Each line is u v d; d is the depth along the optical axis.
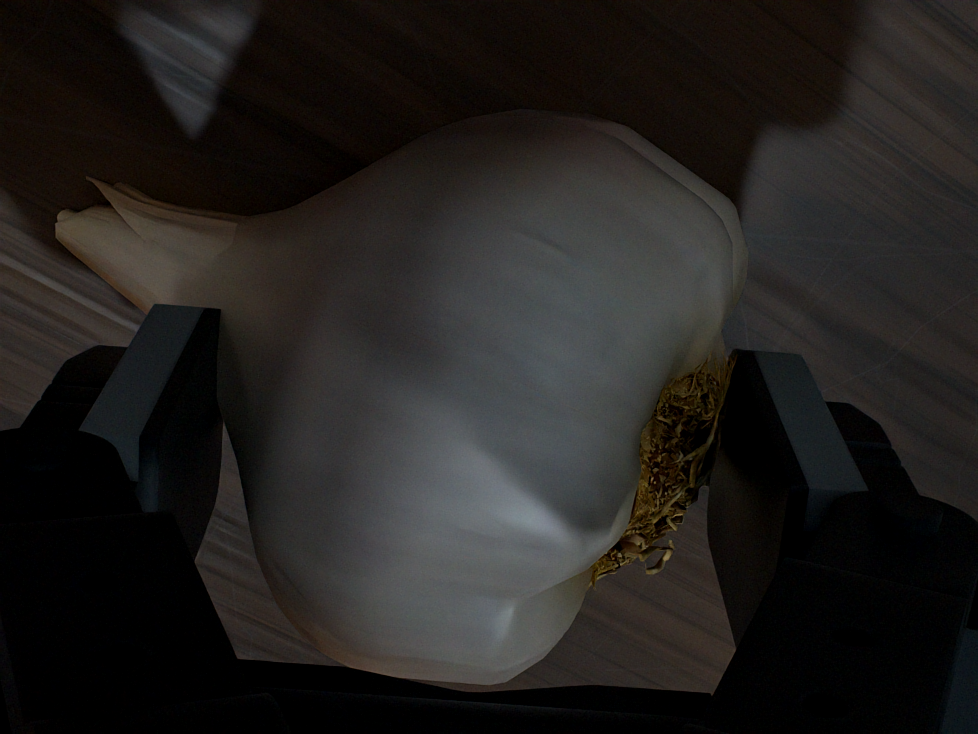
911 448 0.221
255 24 0.179
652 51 0.187
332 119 0.186
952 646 0.104
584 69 0.187
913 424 0.219
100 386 0.159
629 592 0.228
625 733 0.103
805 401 0.159
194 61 0.181
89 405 0.154
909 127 0.196
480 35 0.183
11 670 0.094
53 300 0.194
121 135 0.184
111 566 0.105
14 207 0.187
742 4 0.185
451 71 0.185
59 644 0.096
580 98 0.189
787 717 0.095
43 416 0.151
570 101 0.189
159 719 0.085
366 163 0.190
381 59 0.183
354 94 0.185
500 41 0.184
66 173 0.186
